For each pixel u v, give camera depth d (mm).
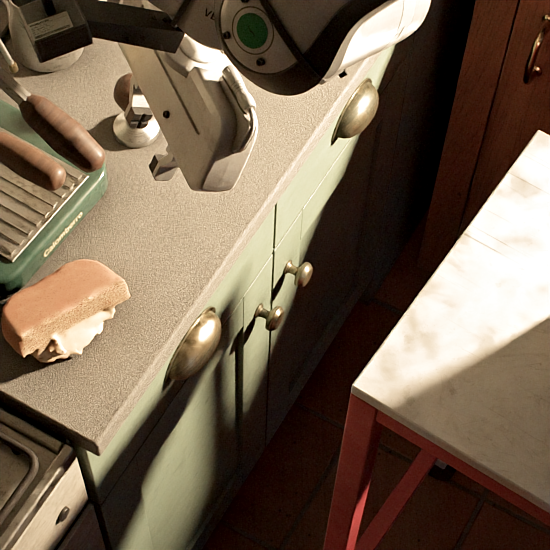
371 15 797
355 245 2007
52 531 1266
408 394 1211
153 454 1465
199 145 983
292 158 1374
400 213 2189
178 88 1010
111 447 1307
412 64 1756
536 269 1287
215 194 1346
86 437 1200
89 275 1236
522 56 1706
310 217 1627
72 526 1325
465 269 1285
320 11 796
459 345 1240
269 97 1416
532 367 1229
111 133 1384
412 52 1724
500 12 1663
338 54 818
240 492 2130
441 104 2080
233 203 1341
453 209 2061
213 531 2093
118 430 1302
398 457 2173
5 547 1164
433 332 1246
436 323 1251
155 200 1340
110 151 1371
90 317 1232
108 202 1337
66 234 1294
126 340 1254
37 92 1411
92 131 1385
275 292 1639
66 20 915
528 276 1282
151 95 1039
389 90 1702
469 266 1286
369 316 2312
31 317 1197
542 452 1184
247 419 1832
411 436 1223
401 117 1847
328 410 2213
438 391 1213
